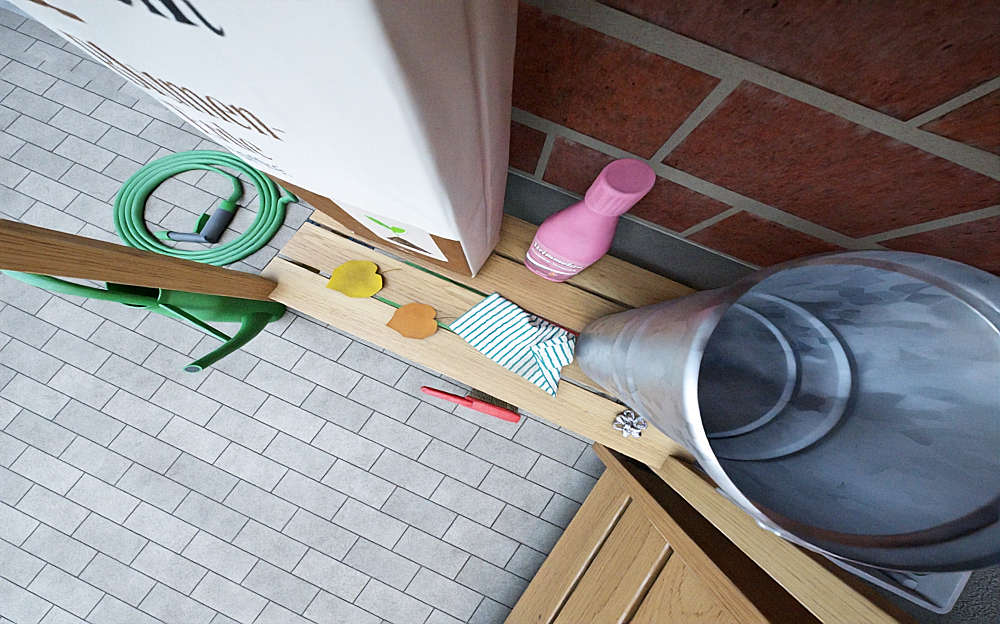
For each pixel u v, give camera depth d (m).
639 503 0.373
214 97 0.105
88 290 0.326
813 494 0.135
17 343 0.580
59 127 0.641
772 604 0.243
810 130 0.149
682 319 0.137
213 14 0.065
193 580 0.526
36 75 0.657
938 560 0.103
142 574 0.527
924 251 0.192
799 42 0.119
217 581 0.526
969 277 0.116
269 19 0.061
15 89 0.653
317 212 0.344
